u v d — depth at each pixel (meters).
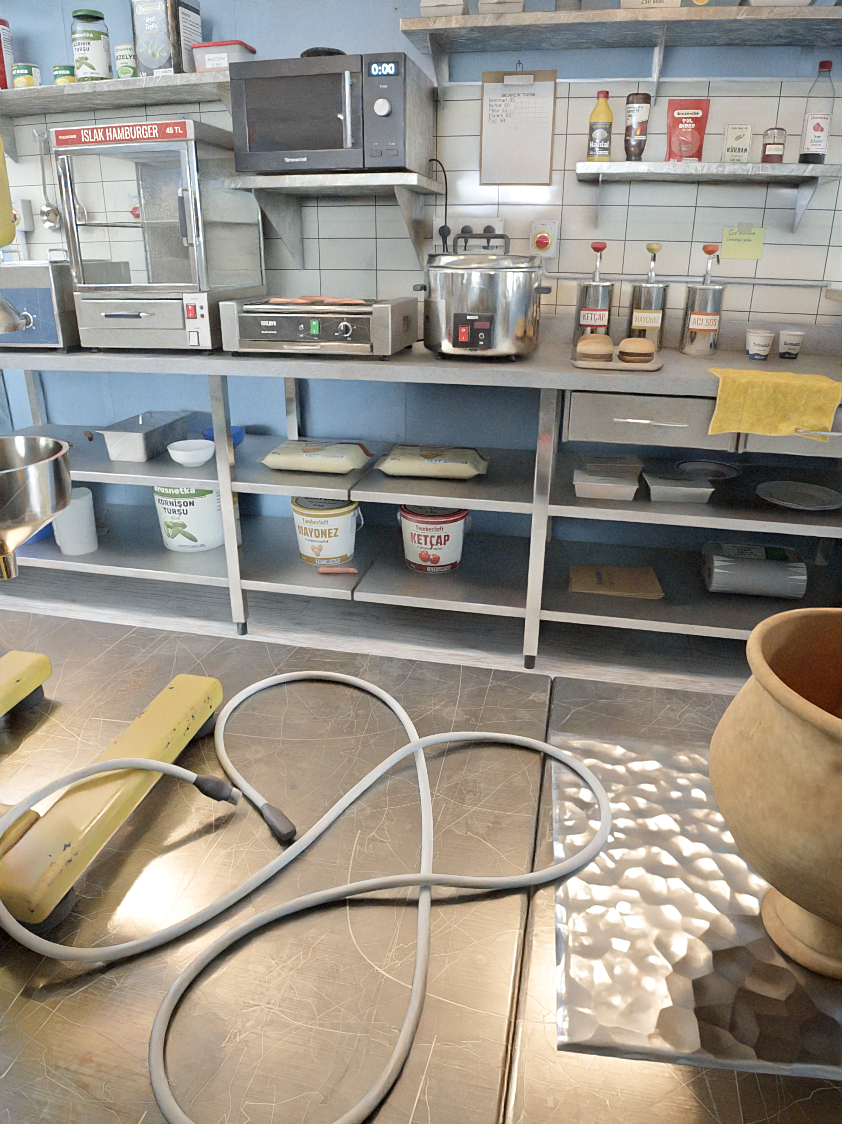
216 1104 0.270
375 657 0.580
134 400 2.837
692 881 0.372
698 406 1.807
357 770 0.455
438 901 0.362
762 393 1.748
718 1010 0.306
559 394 2.422
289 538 2.646
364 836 0.403
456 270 1.901
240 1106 0.270
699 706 0.519
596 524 2.629
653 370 1.862
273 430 2.760
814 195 2.099
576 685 0.544
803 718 0.265
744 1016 0.303
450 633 2.417
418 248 2.319
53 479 0.375
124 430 2.360
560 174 2.226
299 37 2.234
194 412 2.801
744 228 2.171
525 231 2.310
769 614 2.110
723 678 2.165
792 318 2.237
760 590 2.173
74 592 2.685
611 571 2.363
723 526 1.927
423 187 2.039
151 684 0.542
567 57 2.106
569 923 0.349
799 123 2.038
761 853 0.286
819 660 0.343
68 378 2.862
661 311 2.166
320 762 0.461
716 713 0.510
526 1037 0.297
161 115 2.406
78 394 2.880
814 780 0.267
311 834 0.396
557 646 2.340
